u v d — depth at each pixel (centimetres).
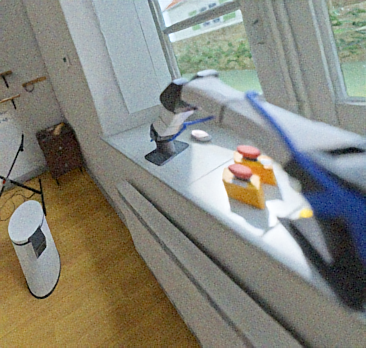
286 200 33.2
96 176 138.5
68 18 82.5
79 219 118.3
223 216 34.3
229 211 34.8
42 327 73.0
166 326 62.2
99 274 84.1
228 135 56.6
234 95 26.1
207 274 37.7
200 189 41.6
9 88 187.7
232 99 25.6
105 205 122.1
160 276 58.1
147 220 53.6
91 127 103.4
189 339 58.0
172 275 48.9
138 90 72.8
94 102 85.4
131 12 70.4
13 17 188.9
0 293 91.0
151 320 64.7
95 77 84.4
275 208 32.6
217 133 59.5
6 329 76.4
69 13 82.3
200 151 53.9
